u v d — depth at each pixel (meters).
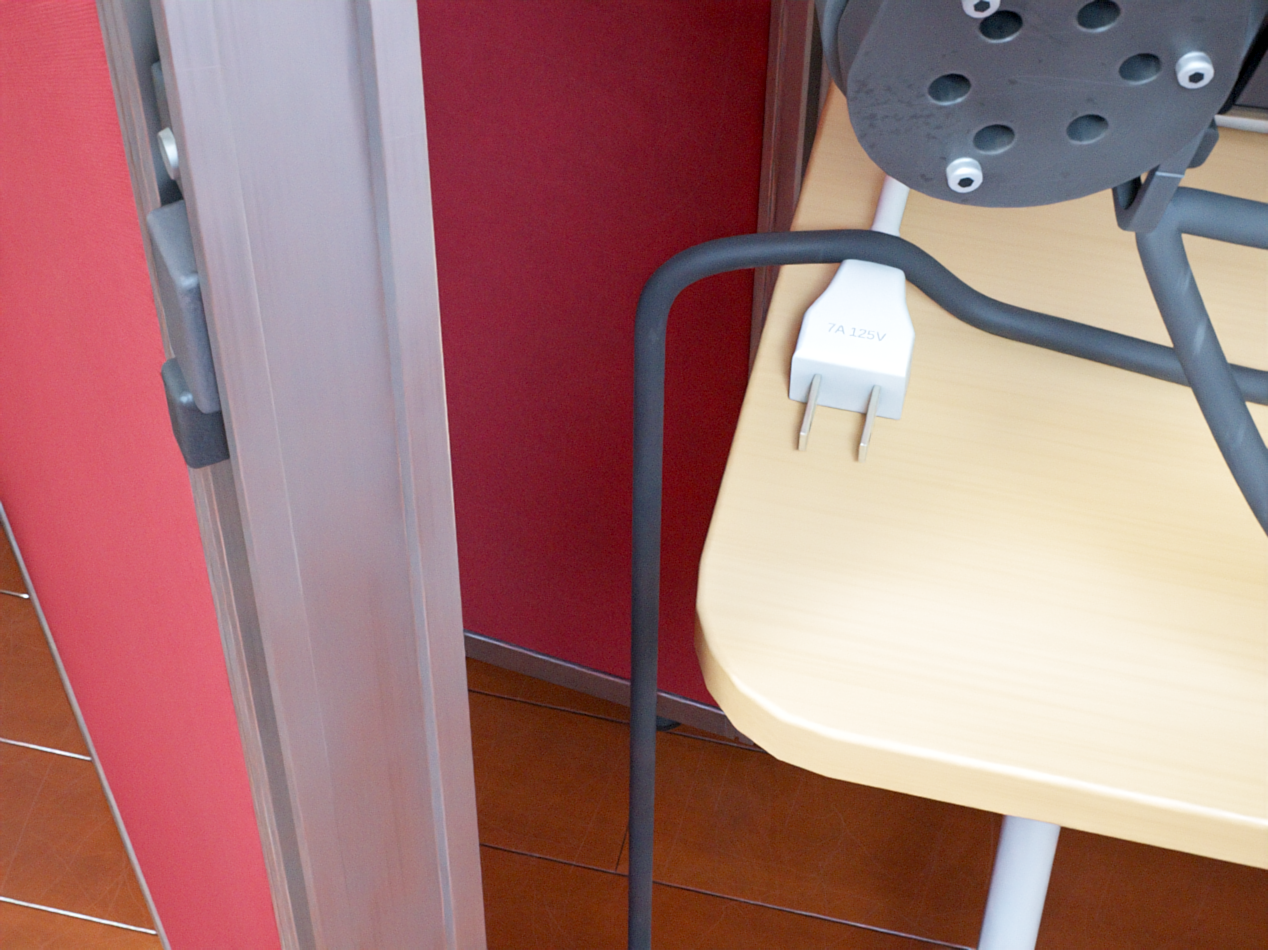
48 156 0.633
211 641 0.649
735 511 0.635
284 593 0.513
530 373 1.216
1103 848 1.381
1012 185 0.446
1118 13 0.419
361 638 0.545
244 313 0.451
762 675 0.612
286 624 0.521
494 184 1.128
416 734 0.580
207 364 0.472
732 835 1.383
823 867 1.374
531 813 1.389
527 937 1.354
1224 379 0.483
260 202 0.443
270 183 0.440
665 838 1.382
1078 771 0.600
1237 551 0.630
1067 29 0.420
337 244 0.457
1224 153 0.692
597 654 1.372
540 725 1.416
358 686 0.558
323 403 0.487
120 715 1.073
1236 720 0.607
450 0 1.055
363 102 0.435
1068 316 0.665
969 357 0.659
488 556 1.338
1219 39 0.425
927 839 1.383
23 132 0.670
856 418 0.649
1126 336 0.653
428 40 1.076
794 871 1.373
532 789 1.397
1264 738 0.605
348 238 0.457
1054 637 0.618
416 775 0.592
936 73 0.425
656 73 1.048
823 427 0.648
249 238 0.448
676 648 1.345
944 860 1.377
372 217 0.456
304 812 0.573
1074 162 0.443
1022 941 1.020
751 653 0.615
